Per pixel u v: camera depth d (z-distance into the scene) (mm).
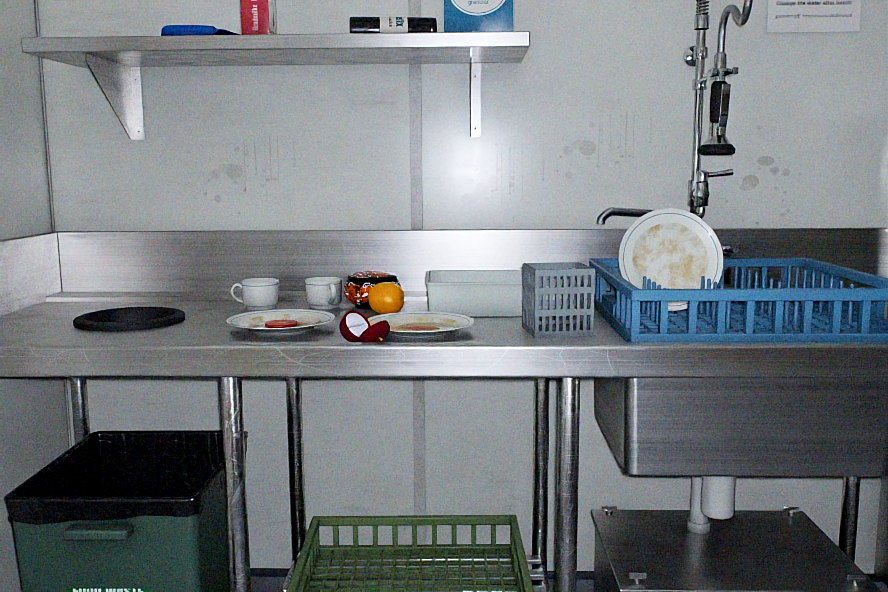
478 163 1984
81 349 1411
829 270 1740
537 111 1961
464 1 1783
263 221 2022
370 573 1948
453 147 1980
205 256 2017
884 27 1908
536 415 1987
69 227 2039
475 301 1706
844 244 1963
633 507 2101
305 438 2102
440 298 1704
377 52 1754
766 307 1726
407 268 2005
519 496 2107
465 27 1791
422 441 2089
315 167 1998
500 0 1774
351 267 2010
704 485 1734
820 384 1474
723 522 1929
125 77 1940
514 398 2068
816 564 1723
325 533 2139
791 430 1491
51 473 1717
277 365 1404
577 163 1976
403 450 2098
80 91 1989
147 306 1883
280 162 1999
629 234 1681
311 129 1985
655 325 1520
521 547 1855
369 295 1739
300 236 2002
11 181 1856
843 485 2003
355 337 1450
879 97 1931
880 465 1498
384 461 2104
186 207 2023
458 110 1967
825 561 1736
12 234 1860
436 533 2025
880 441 1490
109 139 2004
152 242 2016
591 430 2074
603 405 1737
